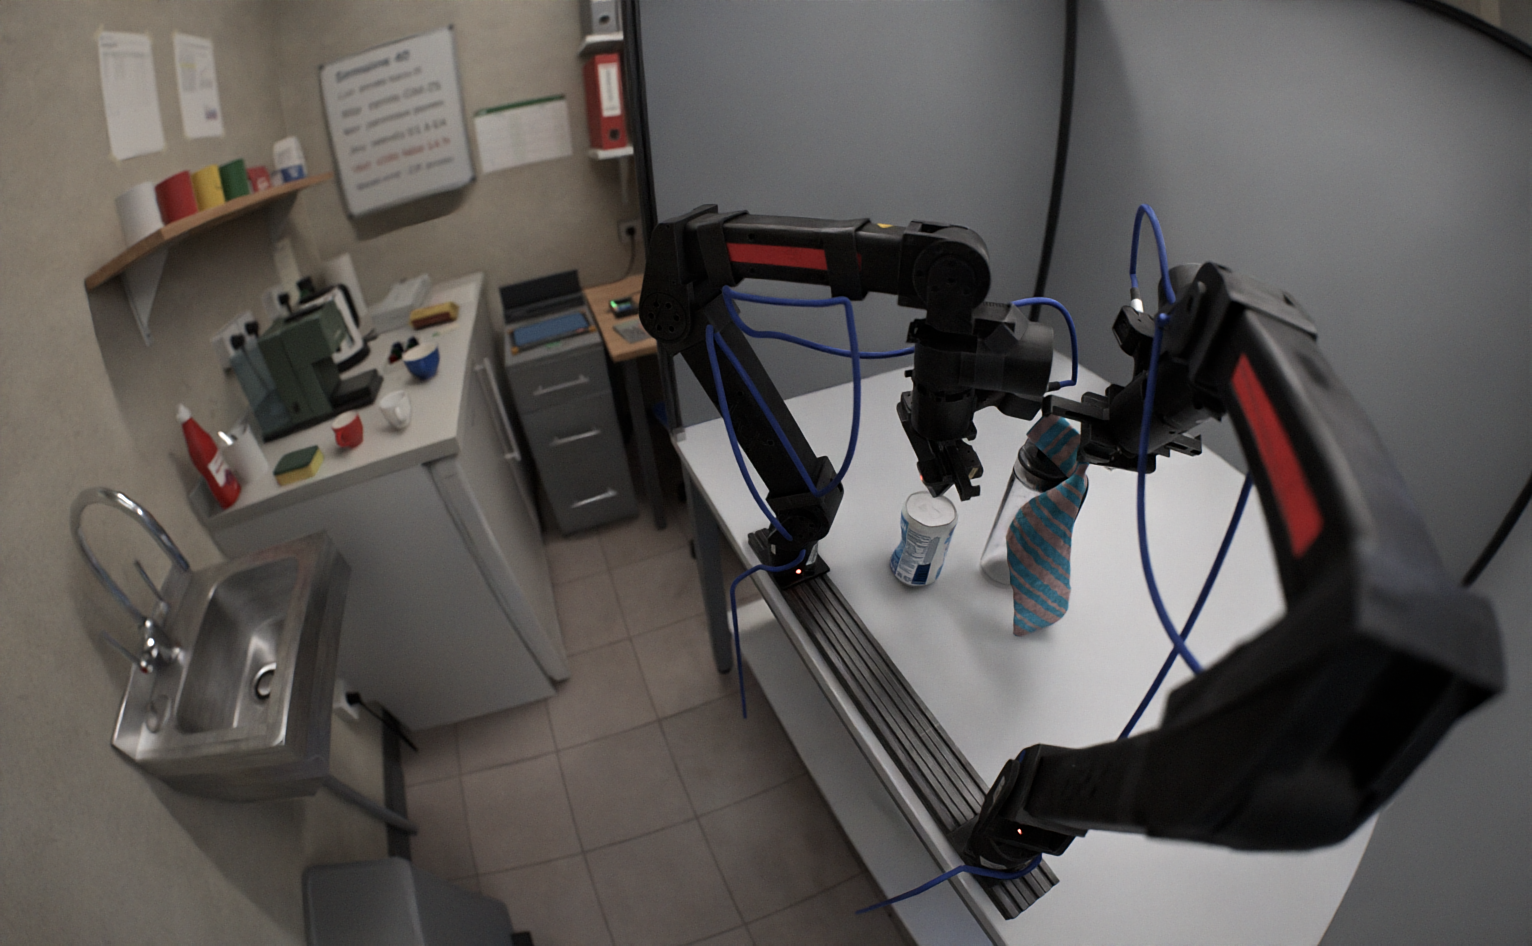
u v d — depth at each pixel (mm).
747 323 885
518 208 1654
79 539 288
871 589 644
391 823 889
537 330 1544
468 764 1151
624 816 1073
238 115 772
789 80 663
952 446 461
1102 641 540
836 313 952
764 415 512
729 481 826
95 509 360
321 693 514
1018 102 828
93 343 372
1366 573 62
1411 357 362
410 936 484
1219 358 200
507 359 1428
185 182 473
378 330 1276
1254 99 480
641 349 1425
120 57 257
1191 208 710
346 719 943
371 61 1099
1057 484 503
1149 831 126
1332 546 89
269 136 971
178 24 391
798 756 1203
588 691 1365
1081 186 934
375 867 567
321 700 507
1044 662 531
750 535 703
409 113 1273
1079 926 285
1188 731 120
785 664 1184
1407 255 319
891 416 957
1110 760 193
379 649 1003
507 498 1297
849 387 1046
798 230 386
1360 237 399
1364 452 95
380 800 927
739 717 1302
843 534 724
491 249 1696
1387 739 64
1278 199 528
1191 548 638
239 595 604
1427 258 282
